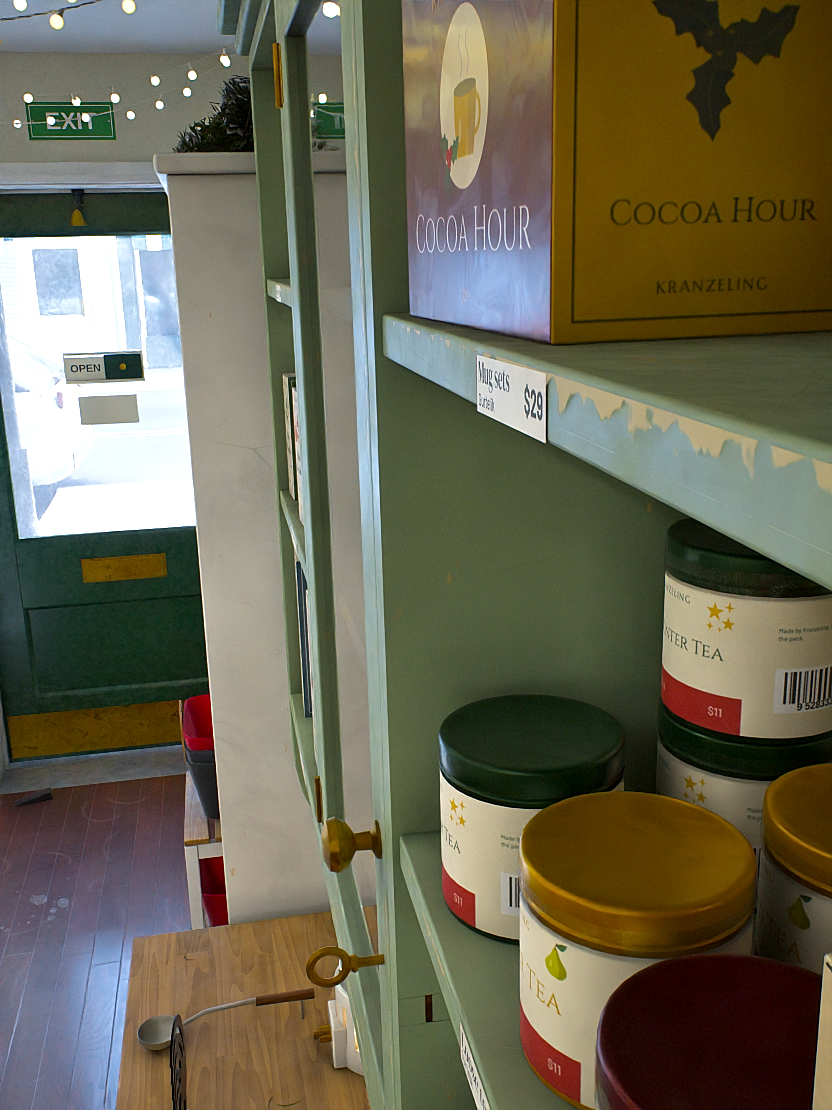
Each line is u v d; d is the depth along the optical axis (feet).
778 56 0.996
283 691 5.202
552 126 0.964
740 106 1.000
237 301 4.693
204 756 8.607
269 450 4.888
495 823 1.530
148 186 11.697
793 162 1.026
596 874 1.249
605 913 1.184
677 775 1.653
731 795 1.591
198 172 4.503
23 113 10.993
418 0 1.344
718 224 1.024
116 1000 9.141
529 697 1.743
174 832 11.775
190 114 11.285
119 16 9.375
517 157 1.055
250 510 4.942
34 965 9.627
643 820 1.363
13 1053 8.573
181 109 11.257
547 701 1.729
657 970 1.078
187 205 4.555
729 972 1.076
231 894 5.432
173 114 11.255
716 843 1.307
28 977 9.470
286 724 5.250
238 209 4.597
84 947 9.855
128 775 13.071
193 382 4.747
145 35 10.185
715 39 0.978
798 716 1.537
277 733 5.253
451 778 1.577
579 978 1.224
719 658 1.544
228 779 5.267
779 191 1.030
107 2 8.862
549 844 1.314
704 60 0.980
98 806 12.384
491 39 1.097
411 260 1.494
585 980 1.220
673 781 1.664
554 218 0.984
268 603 5.074
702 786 1.615
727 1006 1.029
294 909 5.522
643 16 0.957
